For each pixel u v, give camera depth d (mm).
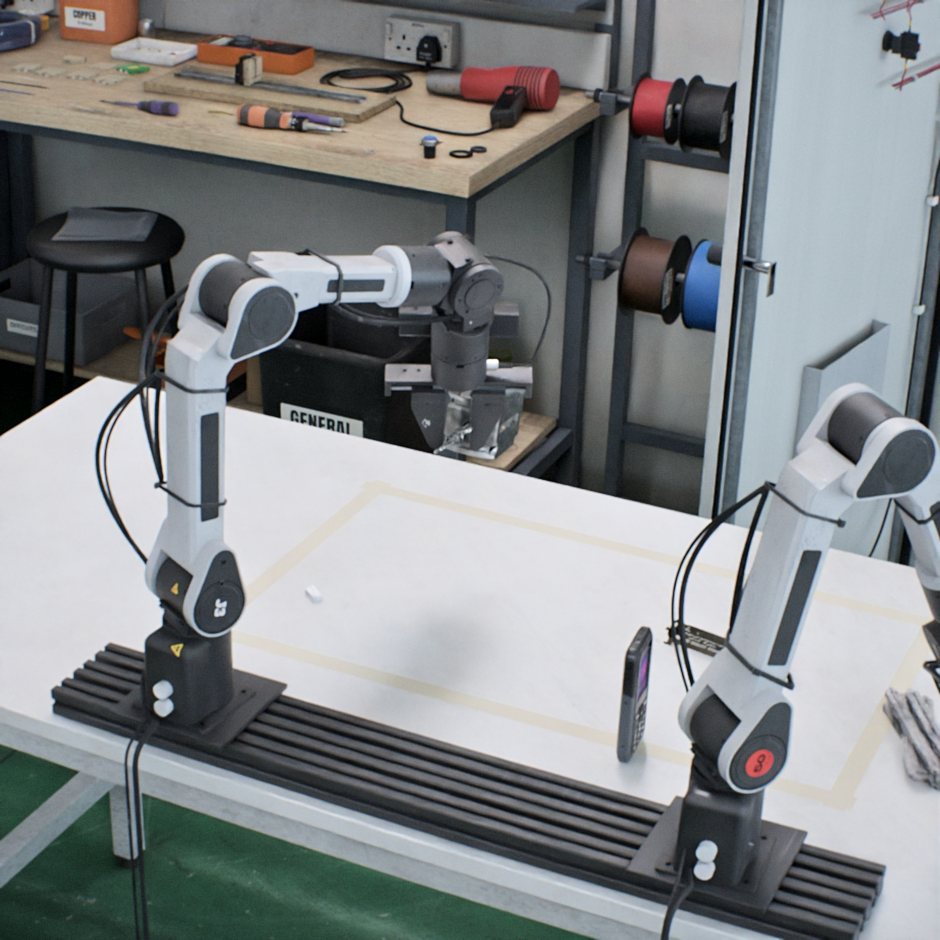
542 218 4070
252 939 2924
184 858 3095
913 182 2972
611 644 2159
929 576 1715
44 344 3853
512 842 1798
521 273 4140
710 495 2633
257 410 4127
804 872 1753
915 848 1839
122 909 2972
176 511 1869
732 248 2483
